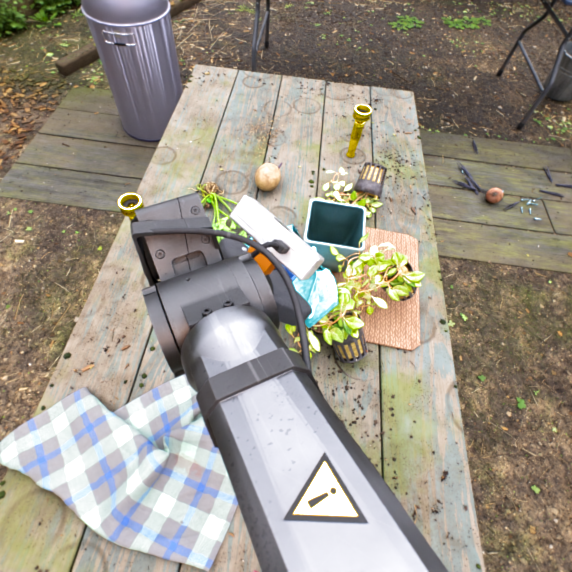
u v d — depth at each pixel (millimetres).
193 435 433
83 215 1632
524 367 1361
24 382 1227
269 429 139
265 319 191
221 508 414
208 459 432
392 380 508
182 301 201
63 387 477
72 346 507
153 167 707
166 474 426
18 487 416
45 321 1350
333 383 501
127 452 432
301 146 766
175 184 686
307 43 2593
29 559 383
